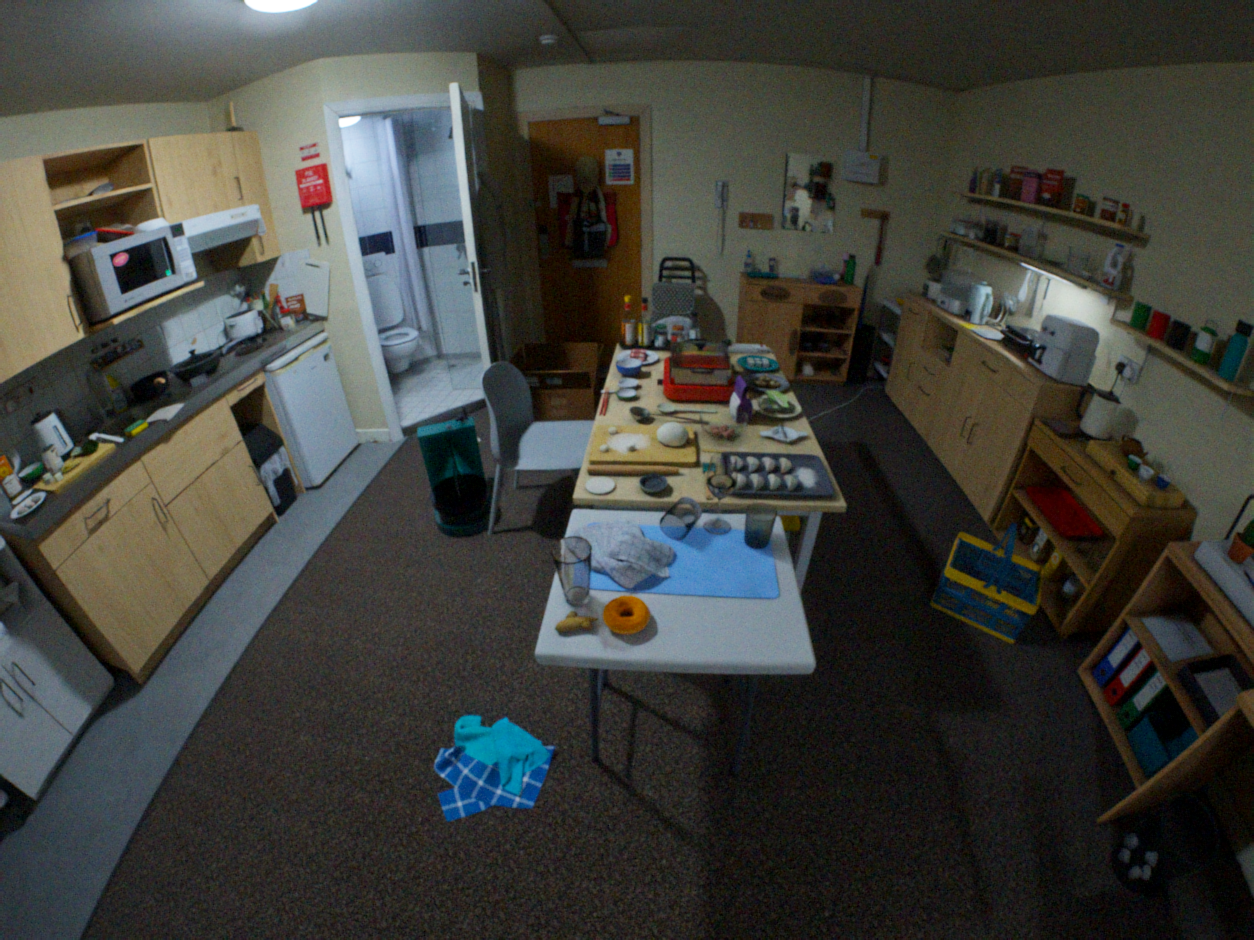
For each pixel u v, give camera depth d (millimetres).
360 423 3272
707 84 2977
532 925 1090
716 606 1129
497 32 2092
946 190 3139
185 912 943
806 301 3524
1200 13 581
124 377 1901
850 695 1669
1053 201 1882
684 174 3386
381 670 1805
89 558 1370
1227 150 883
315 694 1691
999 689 1598
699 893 1159
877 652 1815
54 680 1248
